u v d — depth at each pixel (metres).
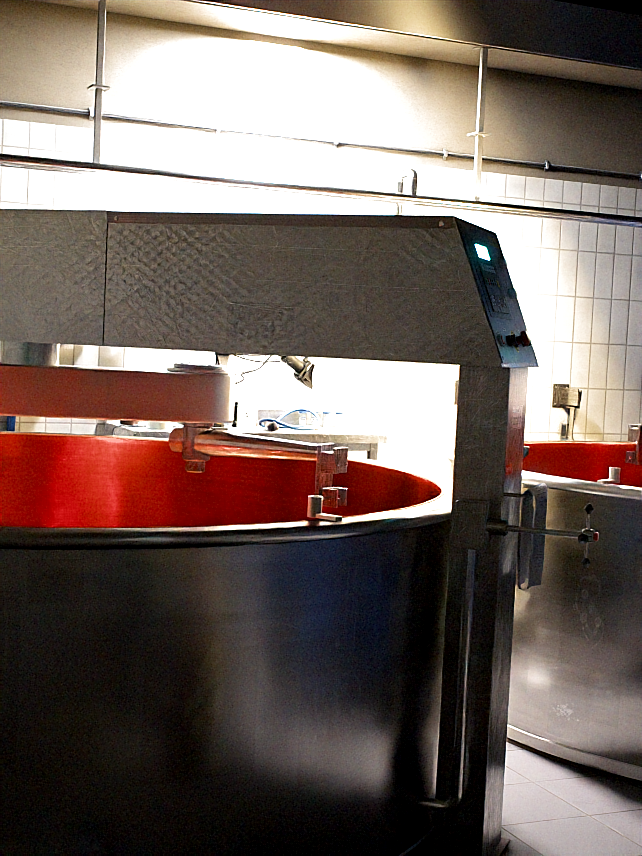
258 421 6.505
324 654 3.042
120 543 2.734
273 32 6.417
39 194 6.106
